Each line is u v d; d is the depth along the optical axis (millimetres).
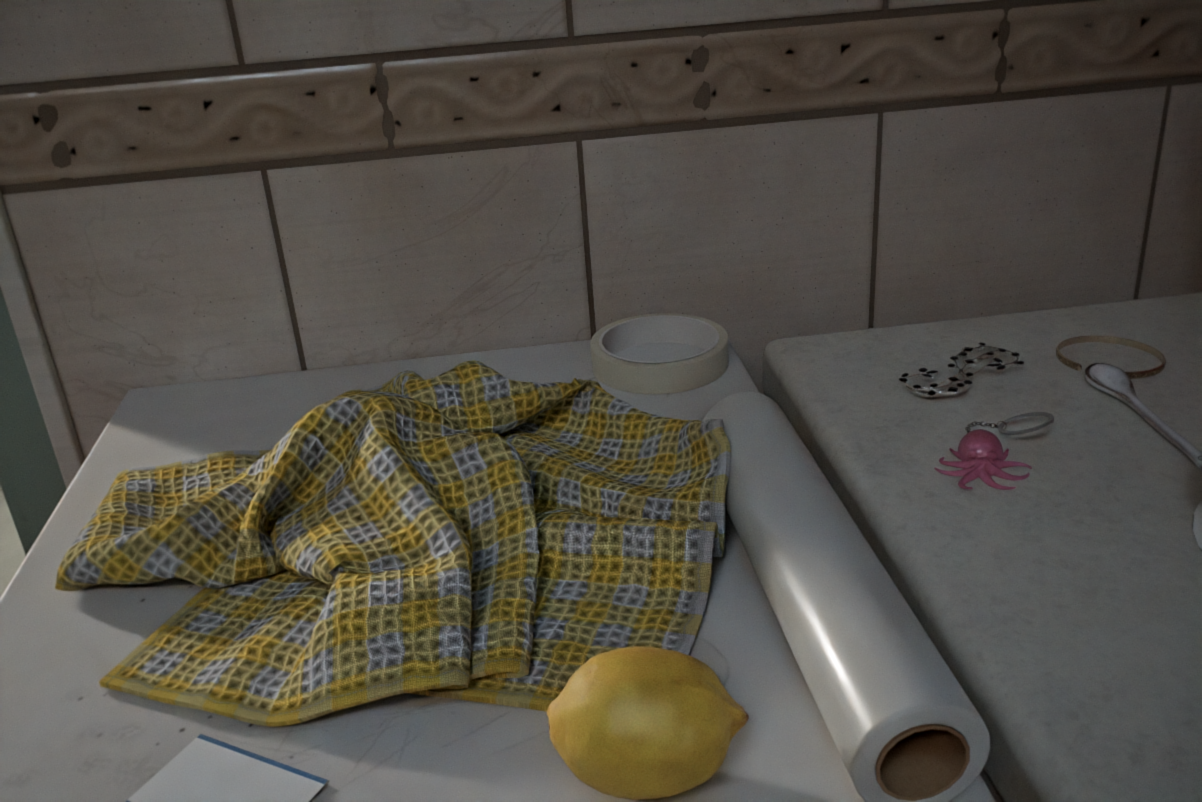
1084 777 404
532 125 733
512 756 432
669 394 709
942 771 394
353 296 768
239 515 565
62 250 730
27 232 722
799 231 787
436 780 423
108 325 756
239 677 472
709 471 553
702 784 413
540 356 776
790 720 440
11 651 512
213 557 540
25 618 535
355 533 520
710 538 514
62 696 481
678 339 780
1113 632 474
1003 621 486
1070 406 659
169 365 773
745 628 493
